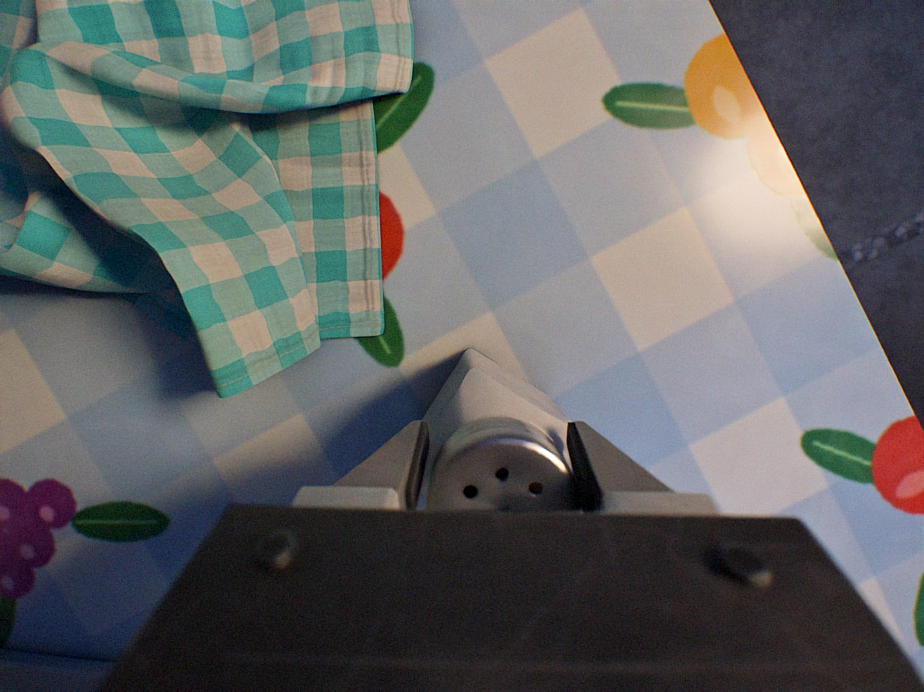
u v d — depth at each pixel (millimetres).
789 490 207
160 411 209
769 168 198
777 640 53
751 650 52
